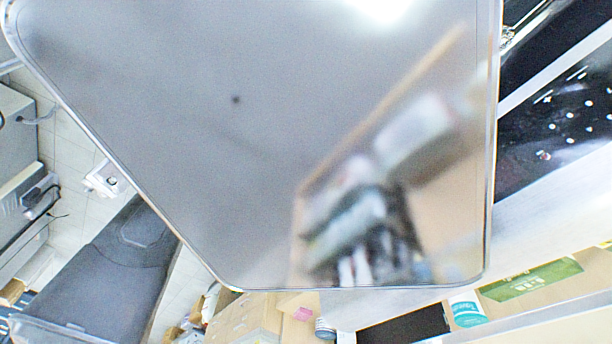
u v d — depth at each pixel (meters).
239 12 0.165
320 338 1.454
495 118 0.174
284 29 0.166
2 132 1.769
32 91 1.893
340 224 0.263
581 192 0.283
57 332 1.262
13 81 1.869
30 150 2.146
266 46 0.174
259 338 1.465
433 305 1.128
